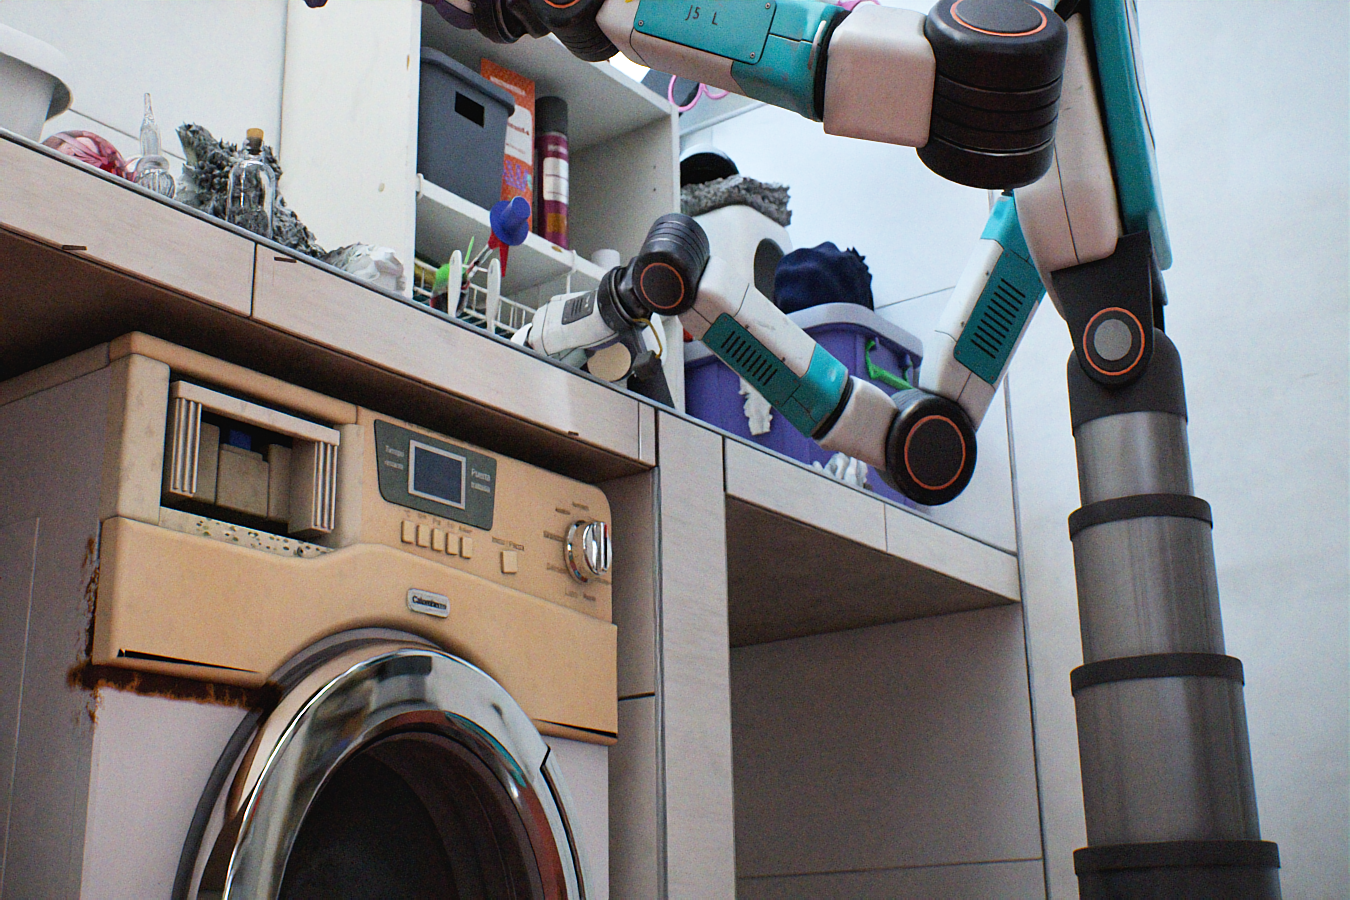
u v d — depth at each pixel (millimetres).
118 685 1233
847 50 1152
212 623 1294
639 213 2653
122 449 1275
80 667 1242
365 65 2234
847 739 2541
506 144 2429
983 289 1763
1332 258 2260
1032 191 1482
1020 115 1128
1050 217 1476
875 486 2417
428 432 1540
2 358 1437
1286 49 2369
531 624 1590
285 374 1485
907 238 2686
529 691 1569
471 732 1443
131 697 1240
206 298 1327
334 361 1457
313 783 1293
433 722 1413
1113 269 1482
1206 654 1374
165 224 1308
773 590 2320
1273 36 2385
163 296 1316
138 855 1218
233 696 1314
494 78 2457
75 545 1282
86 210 1251
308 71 2309
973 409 1761
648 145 2675
